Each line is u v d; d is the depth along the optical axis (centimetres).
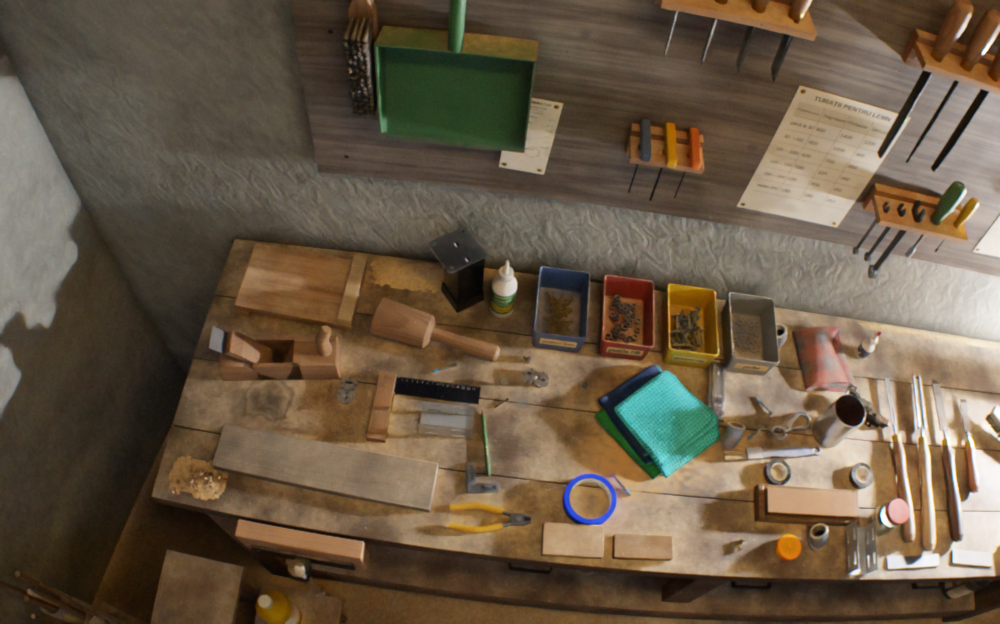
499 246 150.5
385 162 128.0
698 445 137.6
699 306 154.0
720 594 188.7
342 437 135.7
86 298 163.8
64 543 173.7
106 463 190.0
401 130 115.8
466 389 141.2
